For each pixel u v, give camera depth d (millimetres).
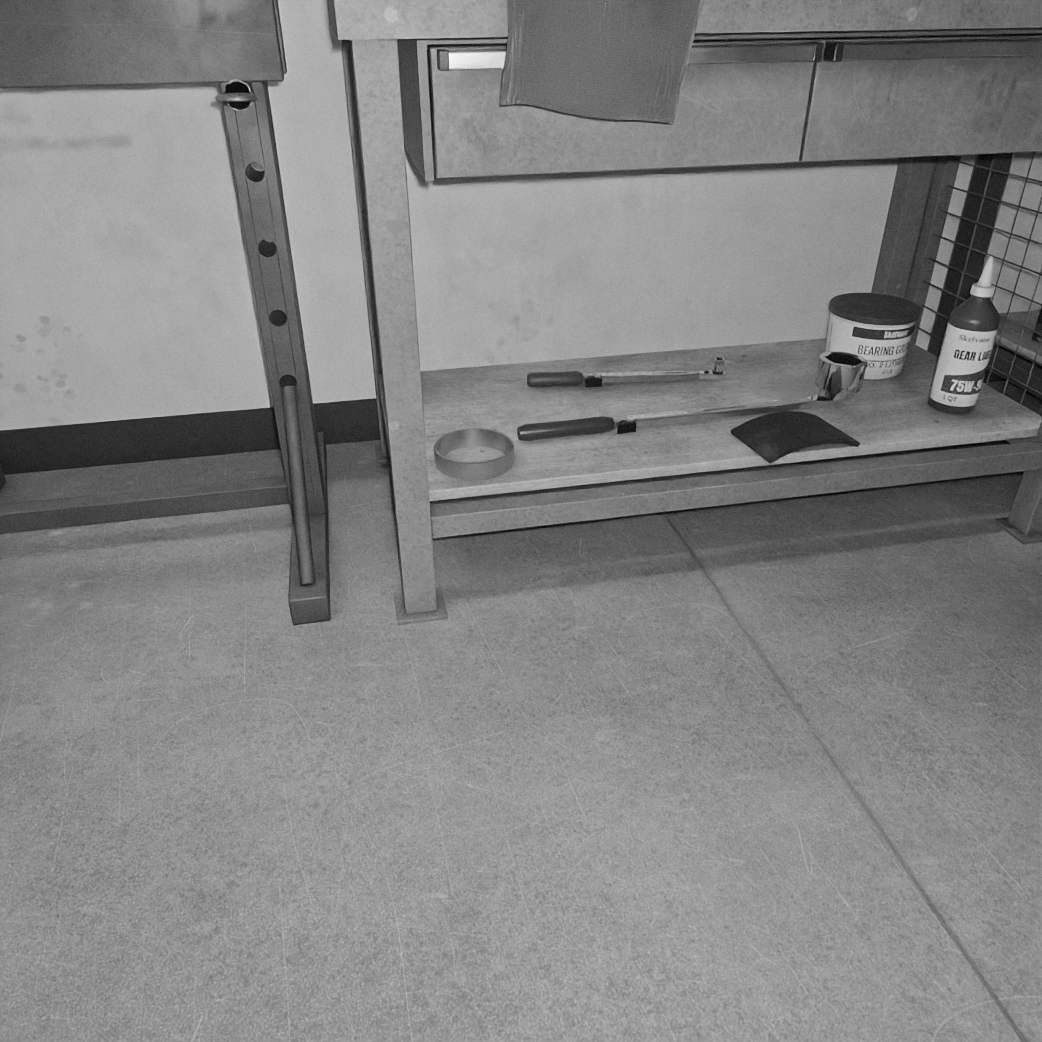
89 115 1515
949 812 1038
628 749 1130
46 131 1514
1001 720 1169
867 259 1954
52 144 1526
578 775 1093
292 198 1649
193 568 1502
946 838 1006
